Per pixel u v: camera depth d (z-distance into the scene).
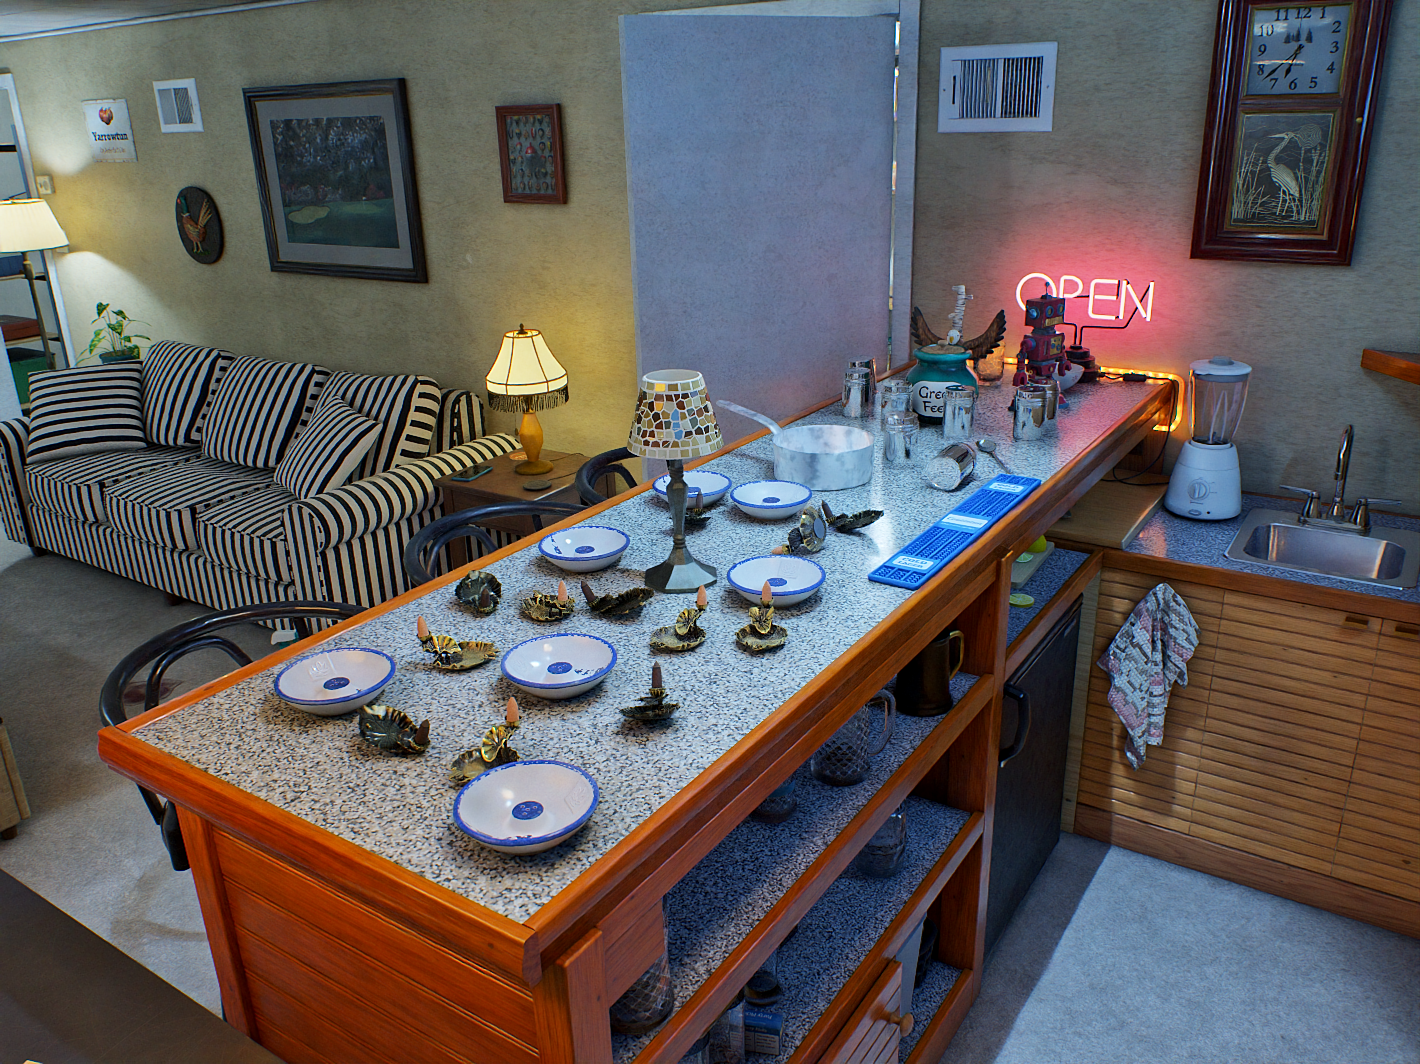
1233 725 2.543
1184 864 2.711
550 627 1.630
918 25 3.004
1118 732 2.707
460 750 1.321
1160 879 2.675
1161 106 2.750
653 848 1.168
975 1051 2.207
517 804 1.169
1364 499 2.606
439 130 4.086
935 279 3.215
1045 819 2.607
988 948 2.382
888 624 1.599
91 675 3.838
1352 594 2.307
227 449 4.484
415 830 1.175
